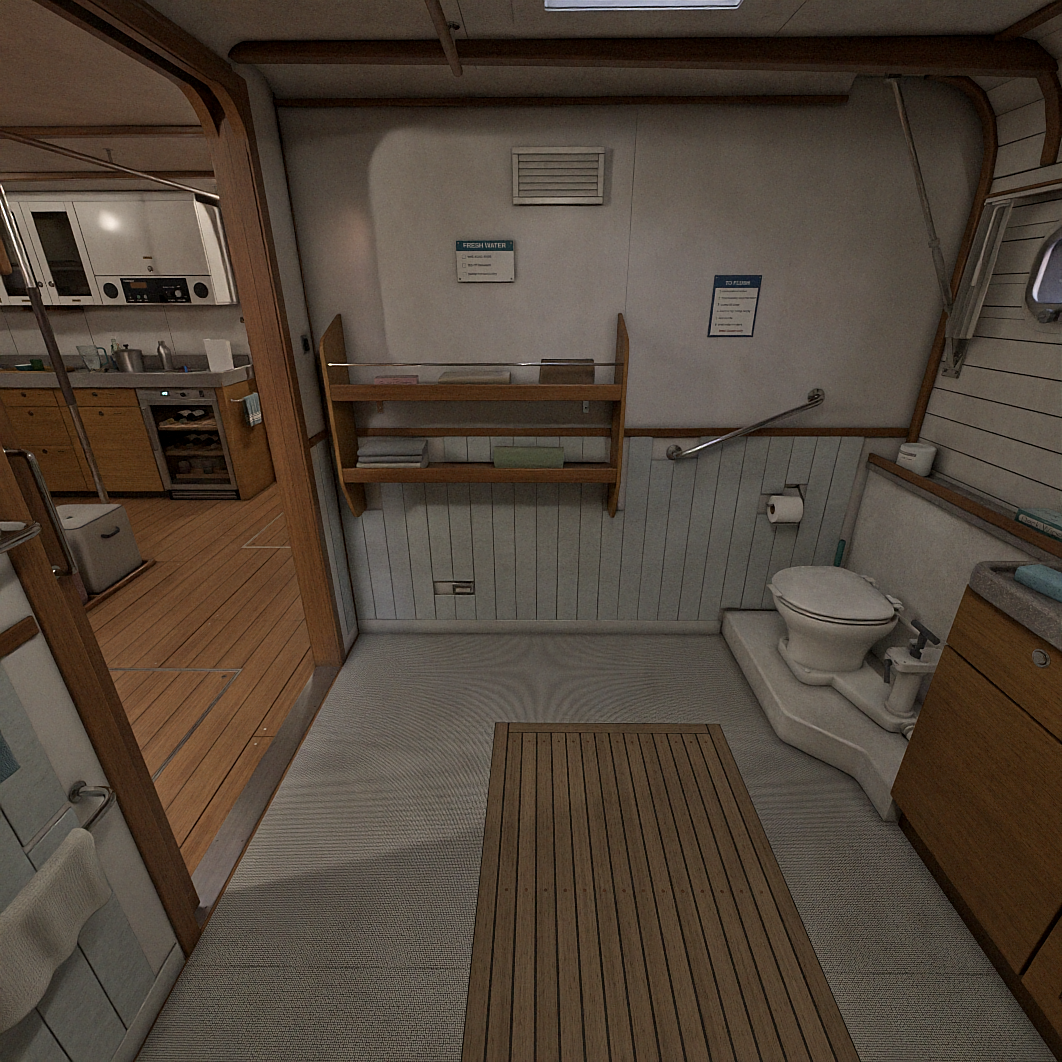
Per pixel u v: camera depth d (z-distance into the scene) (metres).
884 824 1.581
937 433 1.960
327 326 1.966
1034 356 1.577
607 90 1.665
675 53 1.410
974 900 1.227
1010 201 1.532
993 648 1.177
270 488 4.341
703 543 2.286
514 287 1.907
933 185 1.770
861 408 2.064
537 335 1.971
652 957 1.264
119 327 4.047
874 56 1.408
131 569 2.985
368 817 1.606
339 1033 1.137
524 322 1.953
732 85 1.652
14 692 0.851
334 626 2.181
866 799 1.659
